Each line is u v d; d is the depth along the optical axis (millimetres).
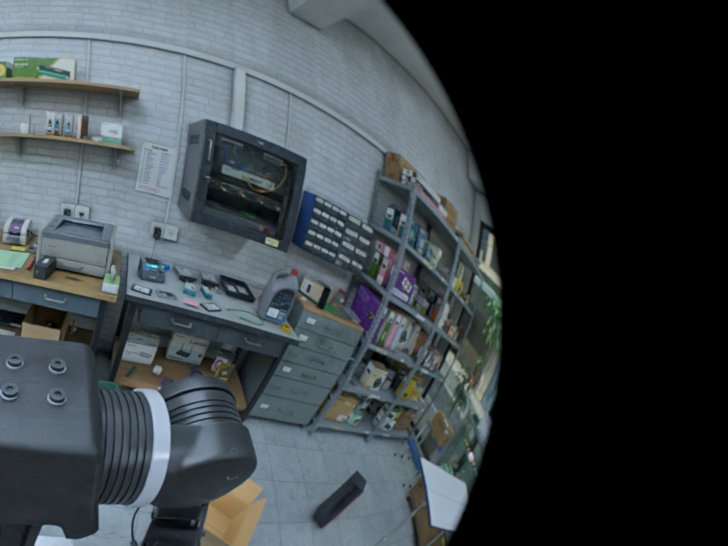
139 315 1482
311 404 1421
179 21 1023
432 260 555
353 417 1287
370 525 665
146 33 1149
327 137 961
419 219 682
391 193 806
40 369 226
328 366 1267
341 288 1337
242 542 818
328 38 536
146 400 229
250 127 1207
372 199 939
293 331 1212
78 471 178
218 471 184
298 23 616
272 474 1288
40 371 224
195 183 1208
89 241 1434
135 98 1401
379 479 906
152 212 1711
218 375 1672
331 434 1425
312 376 1347
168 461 196
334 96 776
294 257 1441
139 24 1128
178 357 1888
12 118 1699
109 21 1178
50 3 1206
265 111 1108
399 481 762
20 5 1259
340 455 1243
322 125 941
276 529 983
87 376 222
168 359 1910
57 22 1274
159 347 2017
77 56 1369
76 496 196
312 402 1412
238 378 1745
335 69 653
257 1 682
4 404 197
